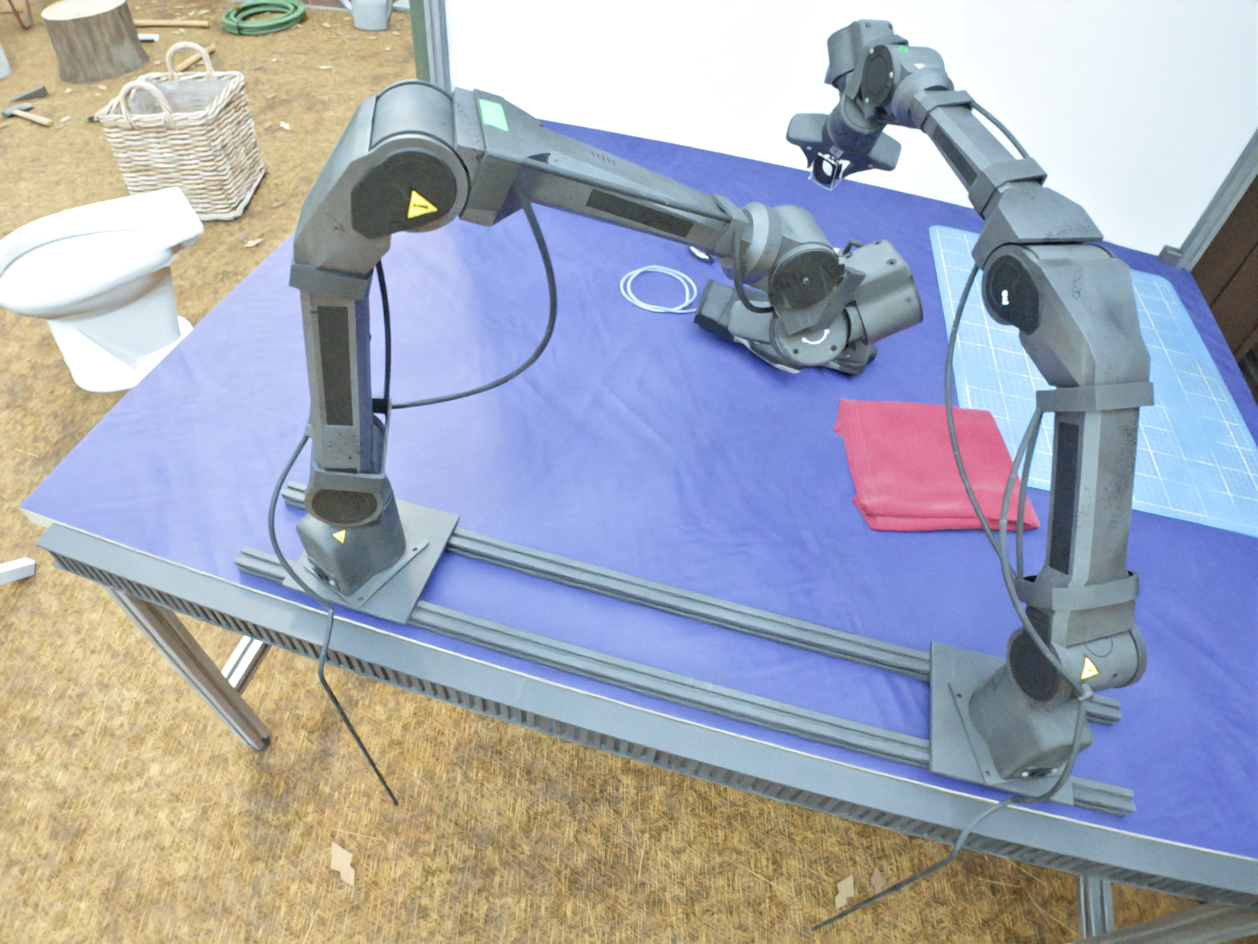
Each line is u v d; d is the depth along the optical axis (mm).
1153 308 1133
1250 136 1069
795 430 879
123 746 1260
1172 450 907
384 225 400
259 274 1010
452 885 1168
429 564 686
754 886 1201
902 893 1204
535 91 1364
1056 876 1230
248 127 2461
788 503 802
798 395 921
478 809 1253
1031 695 524
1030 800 532
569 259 1083
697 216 459
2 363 1892
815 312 532
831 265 498
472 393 581
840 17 1134
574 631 681
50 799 1182
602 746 653
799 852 1242
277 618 667
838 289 517
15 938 1030
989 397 945
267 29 3634
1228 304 1560
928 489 819
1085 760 626
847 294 524
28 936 1035
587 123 1385
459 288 1017
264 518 737
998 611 727
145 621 900
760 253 481
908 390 944
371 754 1300
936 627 710
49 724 1269
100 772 1224
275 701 1349
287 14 3712
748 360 958
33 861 1111
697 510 787
